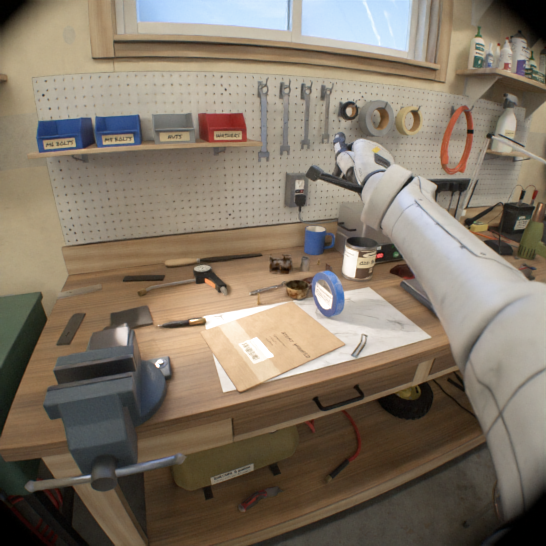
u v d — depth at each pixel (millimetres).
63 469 564
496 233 1472
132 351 458
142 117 903
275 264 1043
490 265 188
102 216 985
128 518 758
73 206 942
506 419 135
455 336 177
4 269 965
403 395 1382
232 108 975
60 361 431
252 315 821
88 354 447
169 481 1072
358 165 513
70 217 953
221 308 861
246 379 621
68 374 423
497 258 206
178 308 859
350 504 1073
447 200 1438
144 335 750
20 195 895
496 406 143
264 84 937
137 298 903
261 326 779
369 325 794
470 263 197
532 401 122
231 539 908
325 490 1053
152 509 976
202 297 912
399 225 309
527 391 126
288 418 707
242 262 1134
